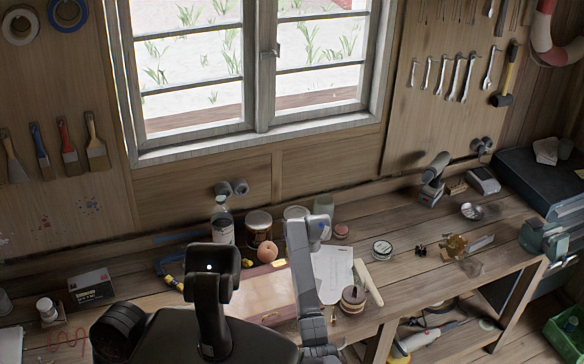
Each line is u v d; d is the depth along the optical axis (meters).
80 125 1.483
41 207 1.588
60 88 1.388
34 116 1.401
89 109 1.465
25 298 1.626
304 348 1.221
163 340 0.853
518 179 2.245
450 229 2.028
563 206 2.126
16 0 1.188
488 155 2.367
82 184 1.605
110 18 1.346
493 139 2.316
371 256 1.893
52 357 1.444
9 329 1.483
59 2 1.217
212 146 1.744
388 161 2.112
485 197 2.209
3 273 1.664
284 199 2.025
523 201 2.193
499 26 1.910
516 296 2.239
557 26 2.133
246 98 1.748
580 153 2.446
